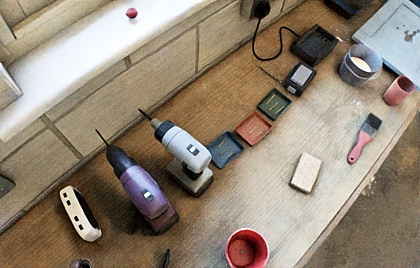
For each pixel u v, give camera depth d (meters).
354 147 0.914
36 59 0.529
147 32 0.579
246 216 0.808
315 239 0.796
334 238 1.663
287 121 0.945
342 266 1.598
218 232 0.784
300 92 0.957
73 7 0.544
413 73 1.027
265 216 0.812
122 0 0.610
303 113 0.963
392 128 0.972
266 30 1.107
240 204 0.821
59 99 0.517
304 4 1.194
